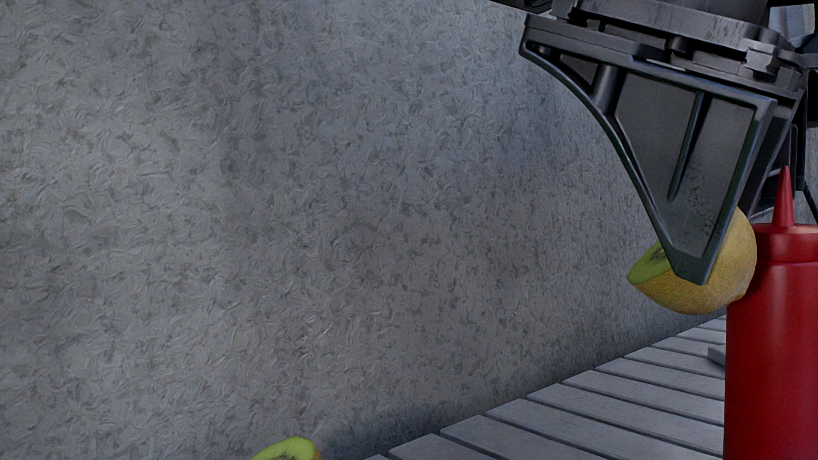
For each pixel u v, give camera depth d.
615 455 0.505
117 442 0.453
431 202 0.627
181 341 0.479
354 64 0.562
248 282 0.511
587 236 0.791
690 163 0.275
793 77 0.278
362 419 0.589
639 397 0.617
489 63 0.667
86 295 0.435
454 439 0.554
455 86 0.638
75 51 0.422
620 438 0.533
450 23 0.630
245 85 0.499
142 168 0.454
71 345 0.431
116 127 0.441
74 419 0.434
